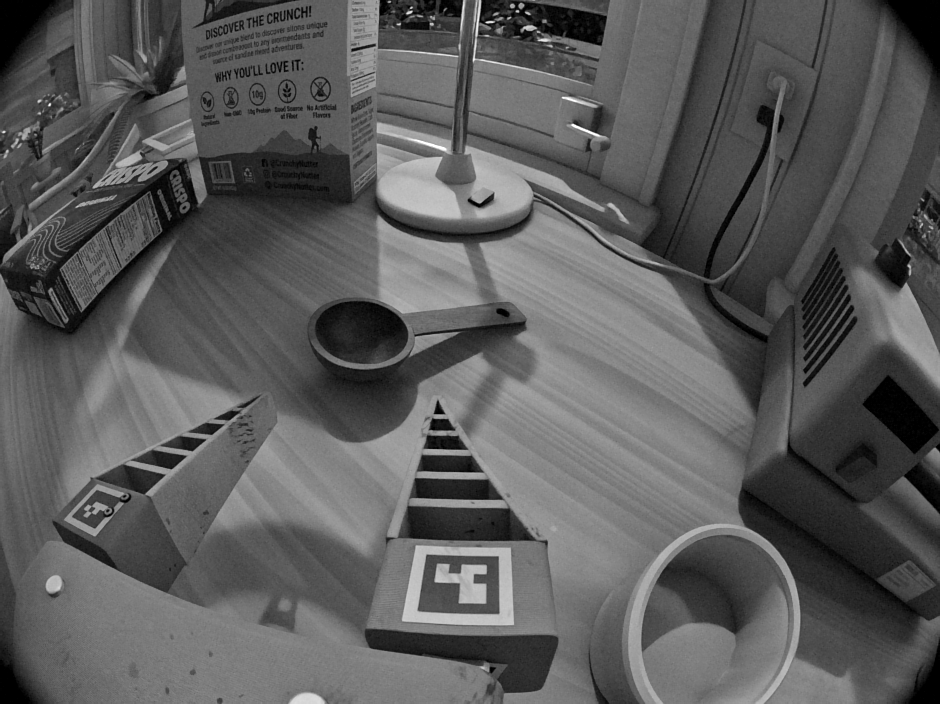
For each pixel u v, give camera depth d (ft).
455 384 0.776
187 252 1.006
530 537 0.253
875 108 0.532
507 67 1.390
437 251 1.056
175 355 0.753
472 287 0.968
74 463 0.537
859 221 0.806
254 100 0.961
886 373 0.335
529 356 0.839
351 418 0.705
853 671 0.348
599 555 0.577
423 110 1.738
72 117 3.261
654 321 0.956
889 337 0.327
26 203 3.231
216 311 0.851
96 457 0.561
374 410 0.721
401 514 0.273
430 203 1.110
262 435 0.472
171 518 0.282
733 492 0.656
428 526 0.292
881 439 0.373
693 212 1.289
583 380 0.809
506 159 1.476
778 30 0.649
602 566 0.564
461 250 1.068
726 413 0.783
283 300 0.890
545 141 1.497
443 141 1.569
